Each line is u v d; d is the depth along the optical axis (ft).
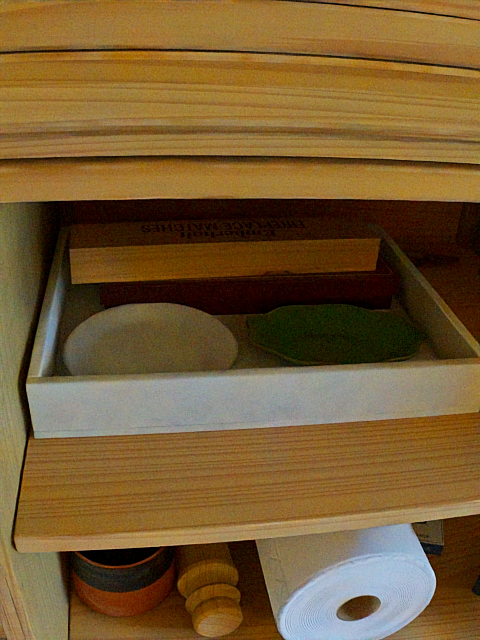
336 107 0.872
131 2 0.833
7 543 1.260
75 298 2.123
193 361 1.809
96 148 0.926
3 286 1.365
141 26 0.850
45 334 1.659
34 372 1.516
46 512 1.364
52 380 1.494
